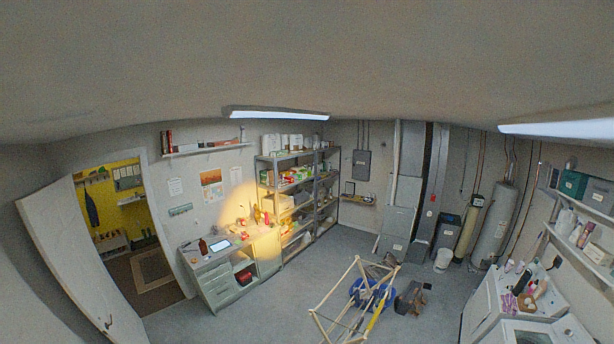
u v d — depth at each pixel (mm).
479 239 2153
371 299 1404
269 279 2515
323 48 296
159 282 1963
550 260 566
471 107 643
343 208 4118
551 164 893
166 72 303
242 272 2210
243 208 2602
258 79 512
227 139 2244
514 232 1542
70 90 133
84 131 638
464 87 385
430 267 2488
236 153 2391
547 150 905
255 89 659
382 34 218
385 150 3321
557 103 148
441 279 2151
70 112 226
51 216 323
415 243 2620
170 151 1529
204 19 156
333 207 4275
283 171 3049
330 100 1012
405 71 380
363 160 3525
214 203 2202
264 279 2475
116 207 2381
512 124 543
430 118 1712
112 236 2049
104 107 366
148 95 445
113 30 85
